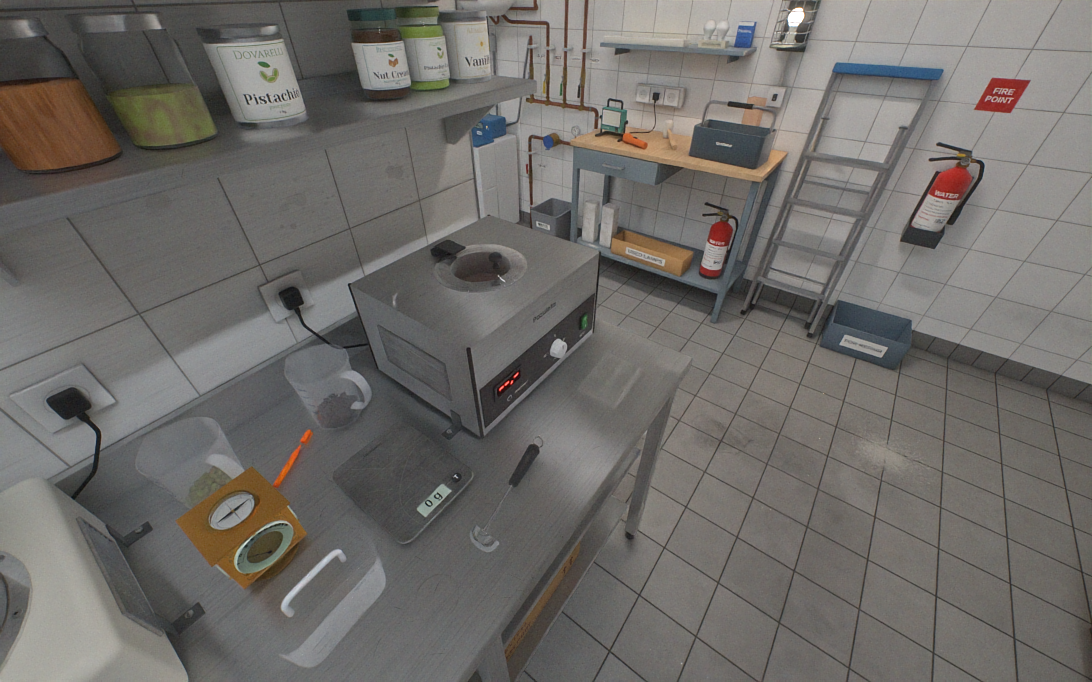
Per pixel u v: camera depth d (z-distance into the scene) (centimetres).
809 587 147.8
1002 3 165.8
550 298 86.6
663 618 141.1
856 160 206.7
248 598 65.2
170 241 71.1
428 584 66.4
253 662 59.0
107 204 46.3
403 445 84.5
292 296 87.6
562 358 102.3
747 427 201.2
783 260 263.2
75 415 67.1
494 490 78.7
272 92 59.9
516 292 84.1
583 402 95.0
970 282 214.5
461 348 72.3
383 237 103.8
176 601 65.0
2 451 64.6
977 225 202.3
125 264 67.7
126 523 74.6
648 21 241.7
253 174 77.0
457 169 114.1
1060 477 179.2
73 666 43.9
